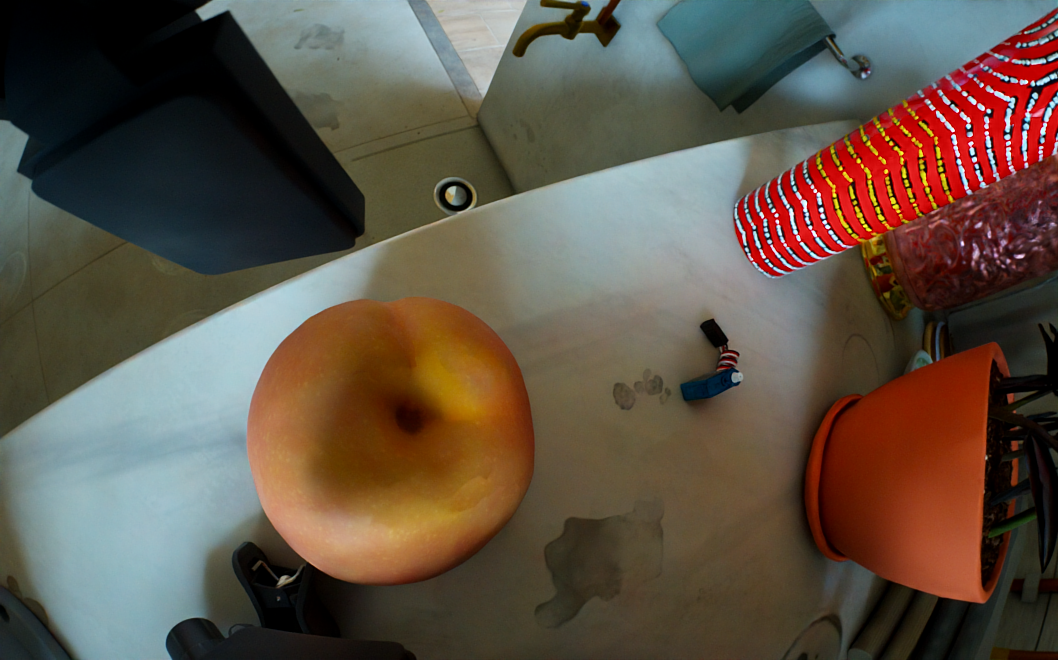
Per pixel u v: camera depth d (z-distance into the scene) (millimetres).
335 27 1117
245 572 97
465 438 89
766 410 218
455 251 173
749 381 217
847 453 187
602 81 747
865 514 161
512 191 1204
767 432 215
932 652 157
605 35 673
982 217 195
